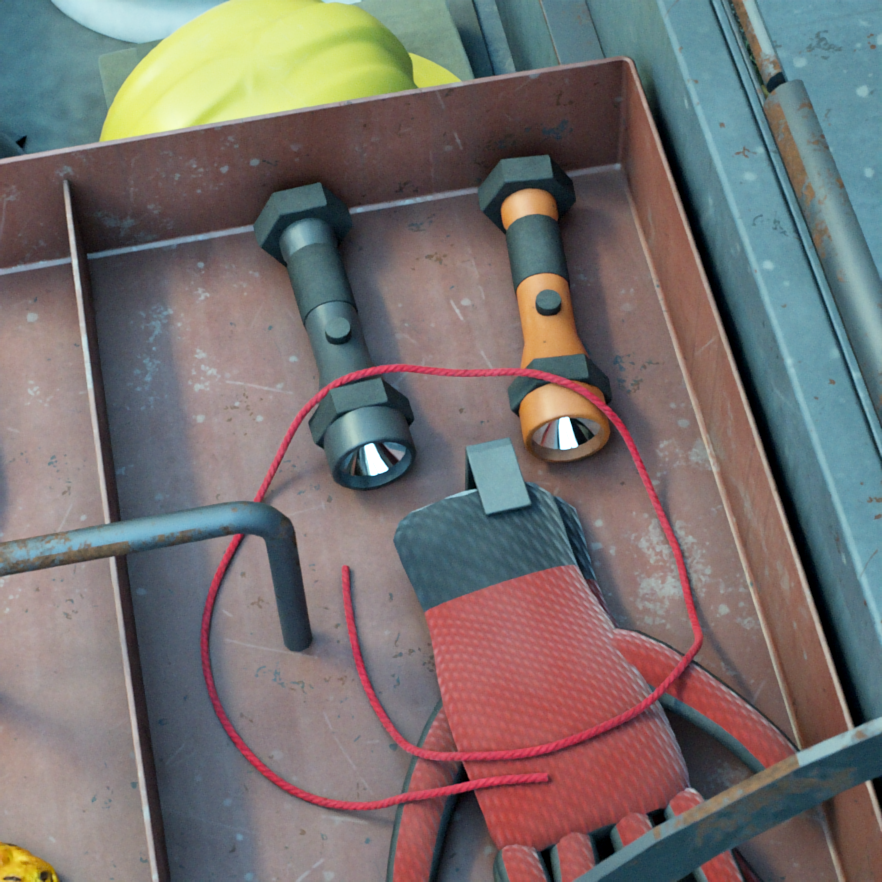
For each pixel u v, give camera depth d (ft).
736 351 3.351
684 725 3.211
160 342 3.623
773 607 3.240
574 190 3.785
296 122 3.565
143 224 3.695
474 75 5.081
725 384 3.303
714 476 3.452
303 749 3.204
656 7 3.110
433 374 3.417
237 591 3.355
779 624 3.219
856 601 2.596
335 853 3.111
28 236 3.660
